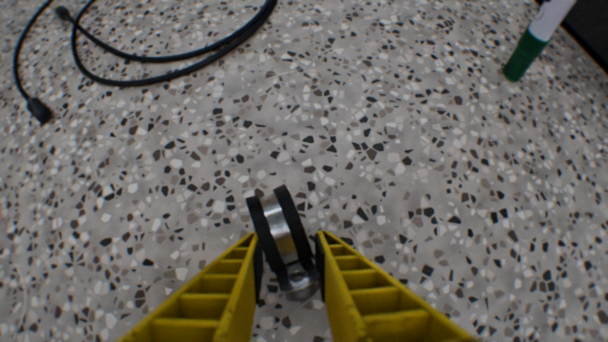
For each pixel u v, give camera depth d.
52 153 0.175
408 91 0.189
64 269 0.145
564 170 0.165
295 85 0.192
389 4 0.225
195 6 0.228
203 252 0.150
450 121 0.180
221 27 0.216
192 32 0.215
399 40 0.208
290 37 0.210
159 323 0.060
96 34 0.221
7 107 0.194
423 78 0.194
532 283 0.139
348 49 0.204
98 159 0.173
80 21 0.230
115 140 0.178
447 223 0.154
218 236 0.154
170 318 0.069
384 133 0.177
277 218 0.126
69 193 0.164
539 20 0.150
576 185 0.160
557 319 0.129
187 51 0.207
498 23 0.219
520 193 0.160
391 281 0.081
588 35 0.202
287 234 0.125
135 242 0.152
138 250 0.150
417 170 0.167
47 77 0.204
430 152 0.171
